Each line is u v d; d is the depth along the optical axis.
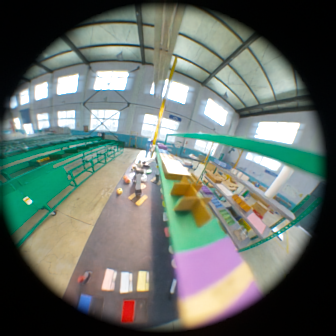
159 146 1.394
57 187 0.652
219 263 0.083
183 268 0.085
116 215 0.550
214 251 0.116
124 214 0.590
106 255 0.243
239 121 5.896
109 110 4.797
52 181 0.563
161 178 0.485
